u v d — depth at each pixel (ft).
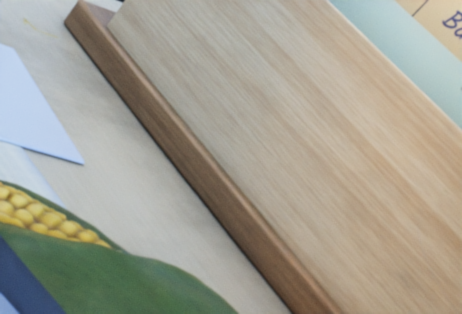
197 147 1.457
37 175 1.200
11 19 1.546
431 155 1.271
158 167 1.438
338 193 1.331
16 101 1.317
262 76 1.441
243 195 1.405
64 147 1.295
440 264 1.228
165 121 1.498
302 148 1.377
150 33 1.574
